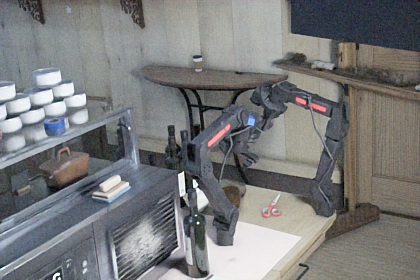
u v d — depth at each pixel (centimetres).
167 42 440.9
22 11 515.5
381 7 311.2
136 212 189.1
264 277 201.2
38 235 168.4
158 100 462.6
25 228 173.1
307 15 358.4
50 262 162.1
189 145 204.6
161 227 200.7
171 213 203.2
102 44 477.0
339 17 337.2
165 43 442.2
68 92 201.7
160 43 444.7
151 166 210.0
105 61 480.8
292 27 372.1
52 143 179.8
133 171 207.0
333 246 358.3
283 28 386.4
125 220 184.5
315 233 226.4
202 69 428.2
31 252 156.8
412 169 377.4
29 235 168.8
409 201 383.7
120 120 206.2
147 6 441.0
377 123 380.6
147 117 474.2
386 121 377.0
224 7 405.6
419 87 289.7
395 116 372.9
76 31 488.1
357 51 372.3
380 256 344.7
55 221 175.6
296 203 250.9
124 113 204.2
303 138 402.5
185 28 428.3
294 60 366.9
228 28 408.8
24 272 155.6
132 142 209.3
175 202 204.1
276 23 388.0
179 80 402.9
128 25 456.3
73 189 191.8
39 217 177.2
